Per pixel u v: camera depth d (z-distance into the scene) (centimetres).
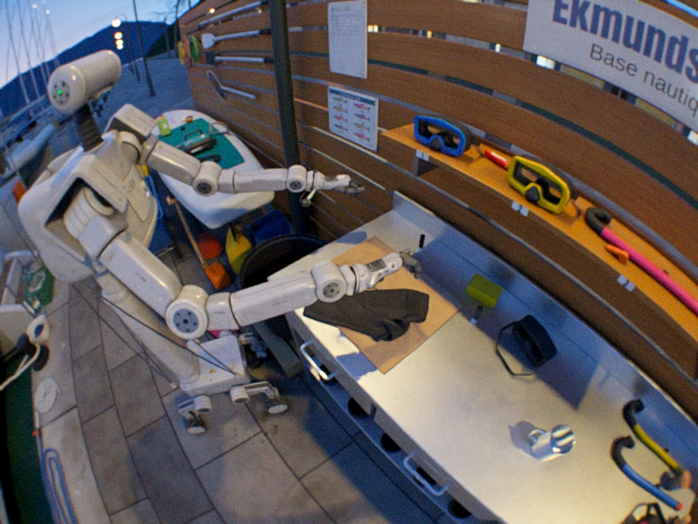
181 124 271.9
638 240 50.8
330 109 129.7
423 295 94.2
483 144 80.2
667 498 31.9
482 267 100.6
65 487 89.4
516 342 81.0
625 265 45.3
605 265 46.5
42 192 44.3
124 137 67.7
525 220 81.5
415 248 110.1
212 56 204.1
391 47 86.3
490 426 64.1
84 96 40.5
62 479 92.2
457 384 73.5
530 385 70.7
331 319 87.6
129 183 64.4
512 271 90.1
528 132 67.2
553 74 52.7
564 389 68.1
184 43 252.2
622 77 38.3
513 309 89.6
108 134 61.2
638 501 37.2
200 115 286.7
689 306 35.2
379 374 76.8
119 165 60.3
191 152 201.4
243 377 132.2
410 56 83.1
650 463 43.8
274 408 142.6
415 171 87.0
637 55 32.4
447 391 72.3
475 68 68.9
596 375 69.1
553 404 65.6
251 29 146.1
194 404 124.4
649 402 56.1
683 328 33.1
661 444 46.4
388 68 92.9
